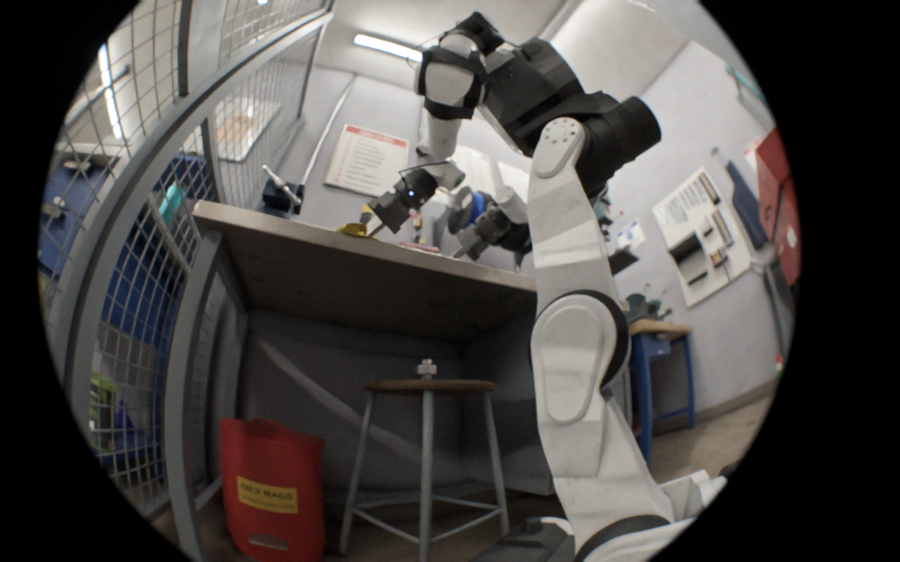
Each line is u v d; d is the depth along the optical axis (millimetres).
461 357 1163
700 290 1242
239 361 790
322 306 860
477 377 1012
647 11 957
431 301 794
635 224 1998
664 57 1314
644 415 720
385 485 819
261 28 1488
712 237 1176
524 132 509
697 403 967
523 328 854
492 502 892
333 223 1304
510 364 863
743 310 807
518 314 895
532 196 422
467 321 950
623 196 2163
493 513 463
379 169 1588
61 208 181
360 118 1778
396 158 1694
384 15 1586
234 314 922
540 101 488
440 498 636
